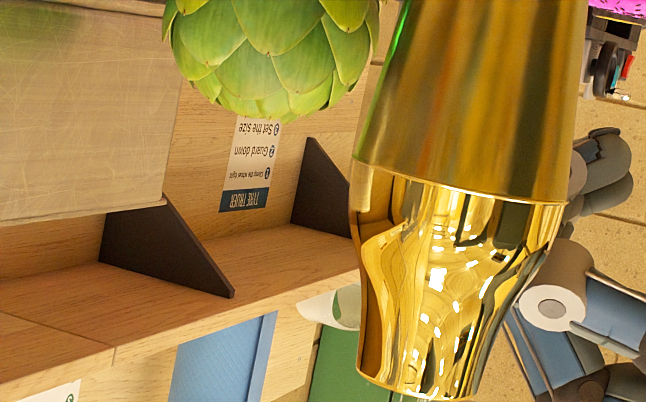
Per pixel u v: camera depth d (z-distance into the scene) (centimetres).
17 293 122.2
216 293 137.5
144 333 117.5
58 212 71.6
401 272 53.1
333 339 222.1
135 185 78.9
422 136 51.8
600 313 60.0
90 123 72.5
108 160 75.2
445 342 53.8
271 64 66.7
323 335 222.6
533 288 59.5
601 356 63.2
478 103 51.3
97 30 70.9
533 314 60.6
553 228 53.9
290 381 207.9
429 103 51.8
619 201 71.1
